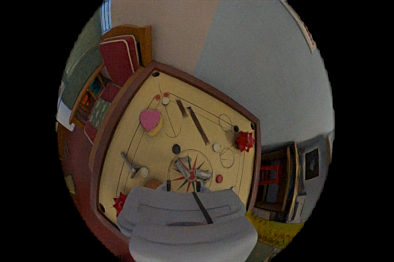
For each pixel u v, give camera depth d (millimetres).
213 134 344
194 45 332
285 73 220
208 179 276
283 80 254
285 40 106
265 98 408
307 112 225
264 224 61
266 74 297
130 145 234
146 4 132
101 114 360
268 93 371
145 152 245
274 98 369
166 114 313
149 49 323
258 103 465
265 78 317
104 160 172
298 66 132
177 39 319
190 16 211
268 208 491
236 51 290
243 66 333
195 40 309
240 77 389
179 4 162
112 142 209
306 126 293
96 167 135
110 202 125
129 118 260
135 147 238
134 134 251
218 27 229
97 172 131
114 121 219
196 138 317
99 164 147
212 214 84
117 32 182
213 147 317
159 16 210
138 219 52
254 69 315
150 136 268
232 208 88
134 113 273
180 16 215
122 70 348
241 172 323
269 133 647
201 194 123
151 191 108
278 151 739
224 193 124
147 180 217
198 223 64
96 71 268
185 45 341
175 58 419
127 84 333
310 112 197
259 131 428
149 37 266
